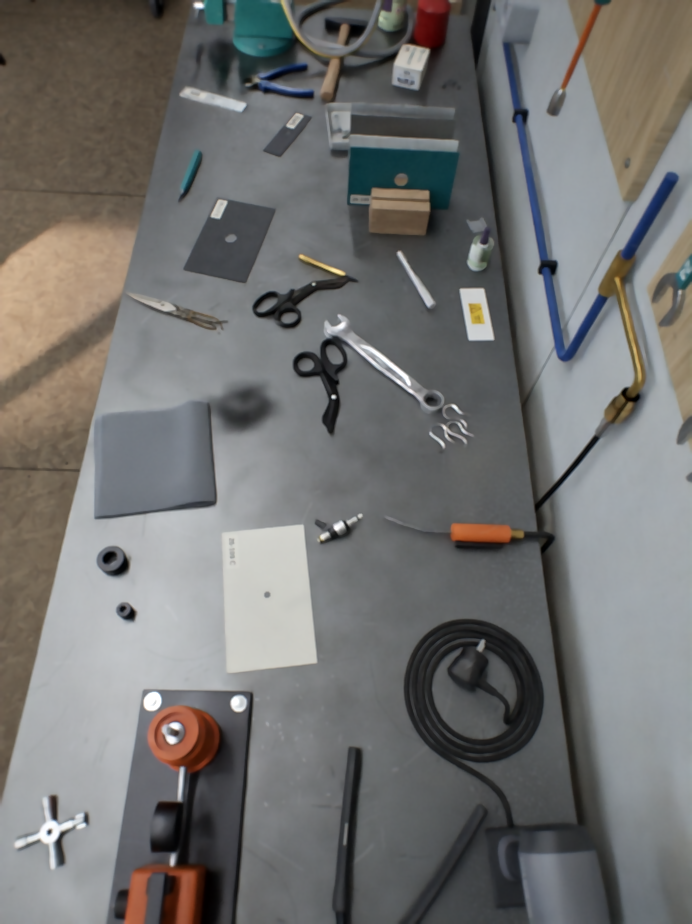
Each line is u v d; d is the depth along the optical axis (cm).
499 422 104.5
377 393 106.0
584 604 88.9
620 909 75.5
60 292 225.8
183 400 103.6
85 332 218.1
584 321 86.4
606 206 86.2
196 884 67.1
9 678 164.8
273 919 71.8
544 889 57.8
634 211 78.1
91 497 94.8
